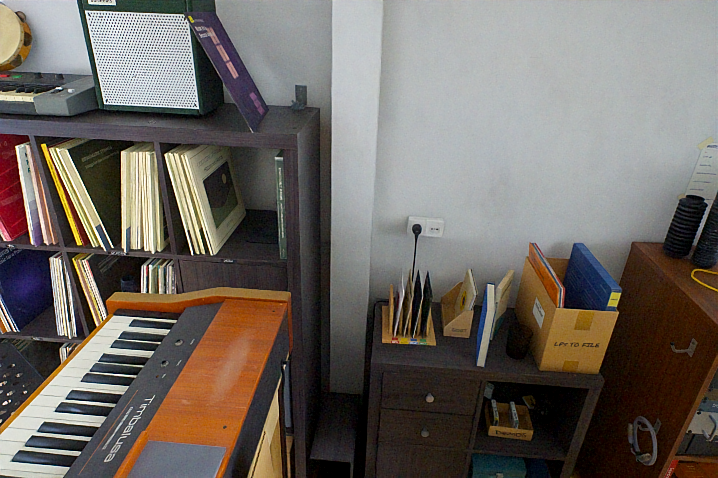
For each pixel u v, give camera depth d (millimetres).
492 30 1442
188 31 1235
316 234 1662
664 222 1675
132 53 1307
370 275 1865
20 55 1499
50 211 1367
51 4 1506
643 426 1544
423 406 1609
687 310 1361
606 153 1582
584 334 1454
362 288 1767
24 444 707
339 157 1547
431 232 1724
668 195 1630
